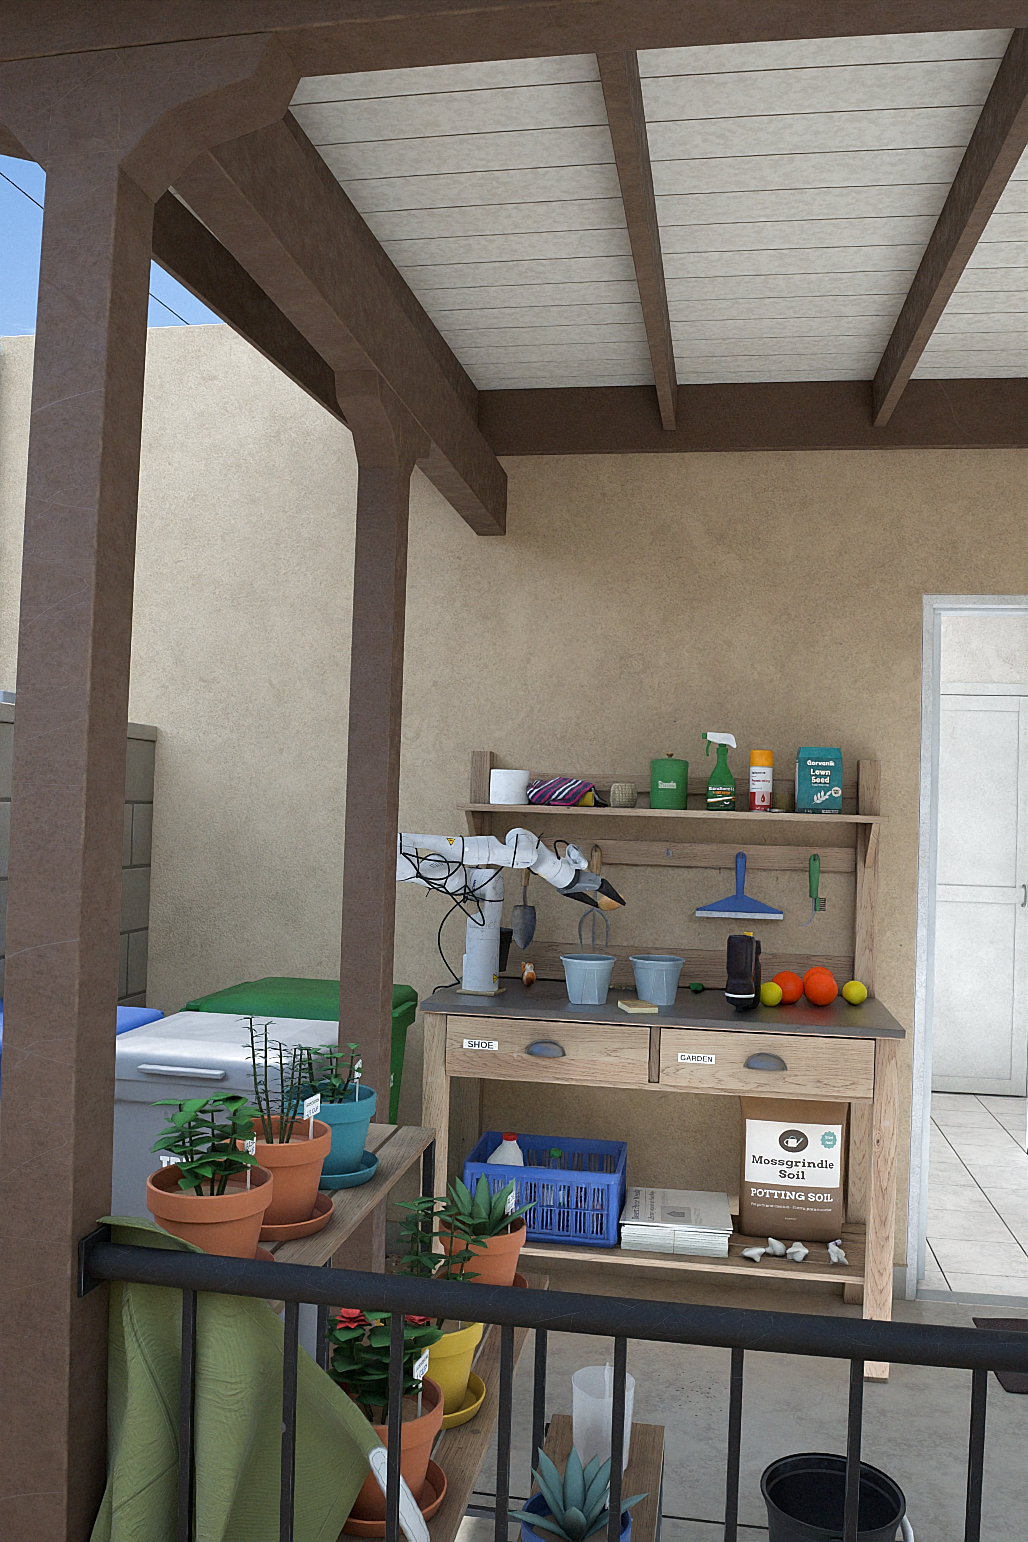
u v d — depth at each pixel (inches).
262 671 147.24
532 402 140.97
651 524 139.56
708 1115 135.92
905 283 106.22
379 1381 55.86
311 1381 50.99
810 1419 104.34
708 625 137.99
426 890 142.62
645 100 77.03
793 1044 113.33
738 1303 129.64
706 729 137.59
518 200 92.09
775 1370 113.78
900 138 80.74
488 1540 85.41
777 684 136.38
